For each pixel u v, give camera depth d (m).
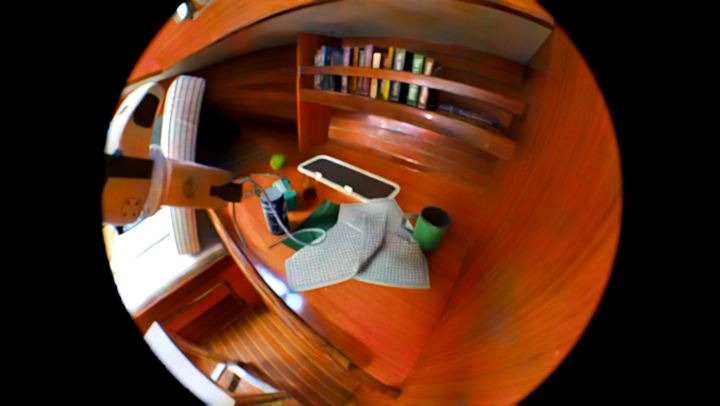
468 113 0.448
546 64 0.193
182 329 0.548
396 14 0.358
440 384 0.122
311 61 0.686
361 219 0.520
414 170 0.837
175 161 0.125
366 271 0.409
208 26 0.410
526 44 0.266
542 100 0.211
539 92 0.233
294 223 0.511
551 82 0.169
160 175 0.114
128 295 0.345
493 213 0.361
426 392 0.130
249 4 0.316
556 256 0.085
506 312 0.113
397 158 0.856
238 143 0.955
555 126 0.147
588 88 0.070
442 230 0.419
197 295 0.629
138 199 0.086
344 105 0.615
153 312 0.413
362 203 0.605
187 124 0.435
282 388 0.629
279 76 1.001
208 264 0.669
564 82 0.122
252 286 0.853
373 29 0.551
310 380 0.699
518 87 0.493
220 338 0.764
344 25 0.516
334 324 0.307
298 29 0.554
